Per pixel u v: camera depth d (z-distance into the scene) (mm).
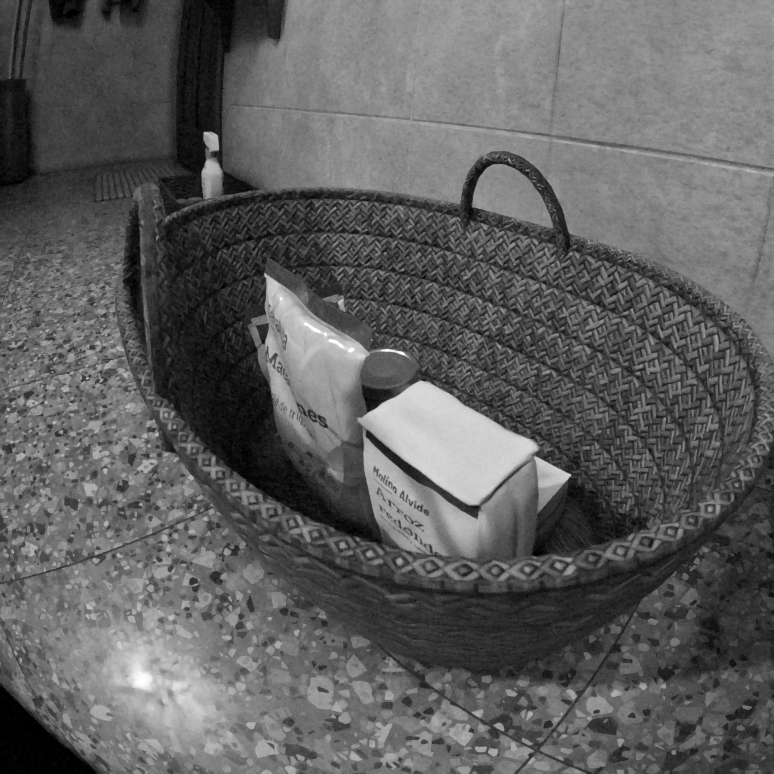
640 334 310
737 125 376
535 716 128
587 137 461
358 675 137
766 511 313
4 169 805
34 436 172
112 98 1400
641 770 81
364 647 161
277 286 283
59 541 99
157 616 106
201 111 1332
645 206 436
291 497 274
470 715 124
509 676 160
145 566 141
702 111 392
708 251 406
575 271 361
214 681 82
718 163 390
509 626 89
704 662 166
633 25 415
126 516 173
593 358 344
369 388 321
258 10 916
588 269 352
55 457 172
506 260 405
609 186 455
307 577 90
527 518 184
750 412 168
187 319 282
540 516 259
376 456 191
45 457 162
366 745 82
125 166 1459
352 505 242
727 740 95
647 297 307
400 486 180
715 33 373
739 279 392
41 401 218
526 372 392
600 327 341
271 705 86
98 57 1276
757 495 336
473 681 152
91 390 285
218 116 1137
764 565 250
